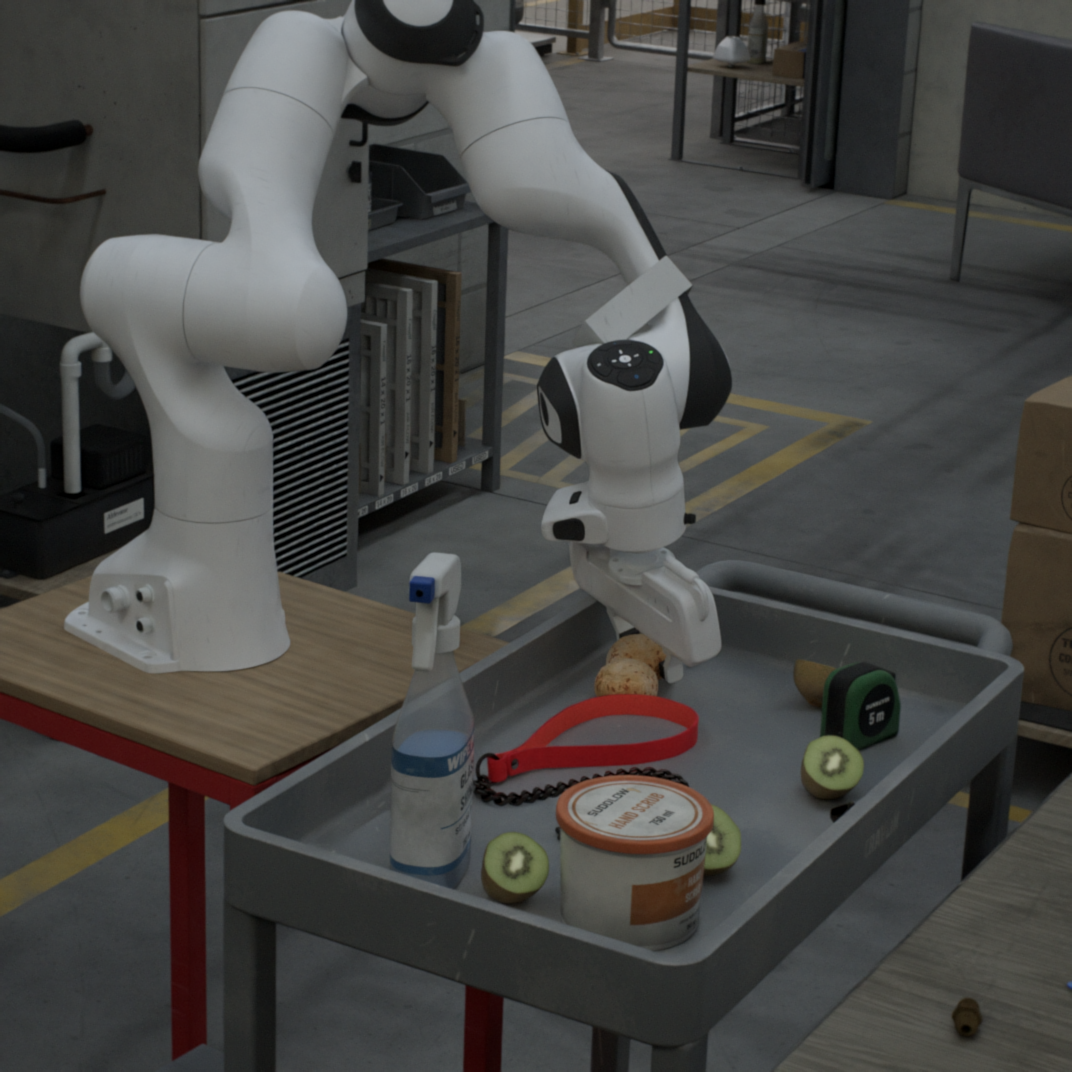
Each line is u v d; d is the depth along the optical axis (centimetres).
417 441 520.9
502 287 530.2
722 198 829.2
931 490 554.8
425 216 513.4
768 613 250.1
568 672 246.6
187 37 415.6
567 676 246.0
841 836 203.0
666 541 236.5
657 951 195.8
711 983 185.5
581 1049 333.3
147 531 243.8
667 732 234.4
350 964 352.2
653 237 244.4
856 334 675.2
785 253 759.6
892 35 820.4
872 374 639.5
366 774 218.0
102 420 447.6
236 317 229.4
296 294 228.4
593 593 248.7
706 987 184.8
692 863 194.8
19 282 449.1
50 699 234.5
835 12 829.8
